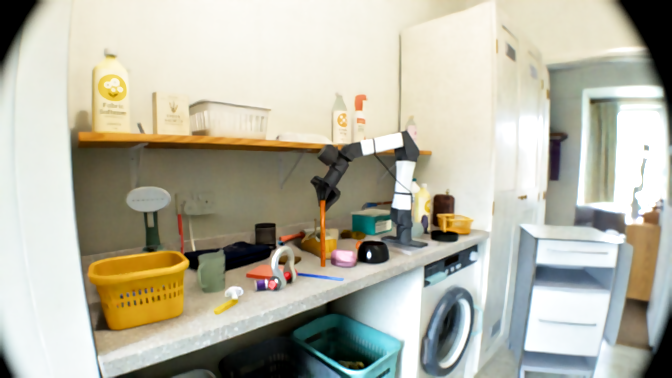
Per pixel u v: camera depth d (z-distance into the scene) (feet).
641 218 8.664
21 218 1.379
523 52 5.917
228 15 3.929
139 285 2.009
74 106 2.930
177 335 1.973
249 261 3.514
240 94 4.174
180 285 2.217
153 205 2.637
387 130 6.349
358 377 3.648
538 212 7.522
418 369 4.438
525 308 5.541
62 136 1.477
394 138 3.994
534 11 6.973
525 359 5.624
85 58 2.934
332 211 5.524
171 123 2.971
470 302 5.072
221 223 4.170
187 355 3.992
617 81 12.547
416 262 3.748
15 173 1.360
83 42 2.896
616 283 5.091
